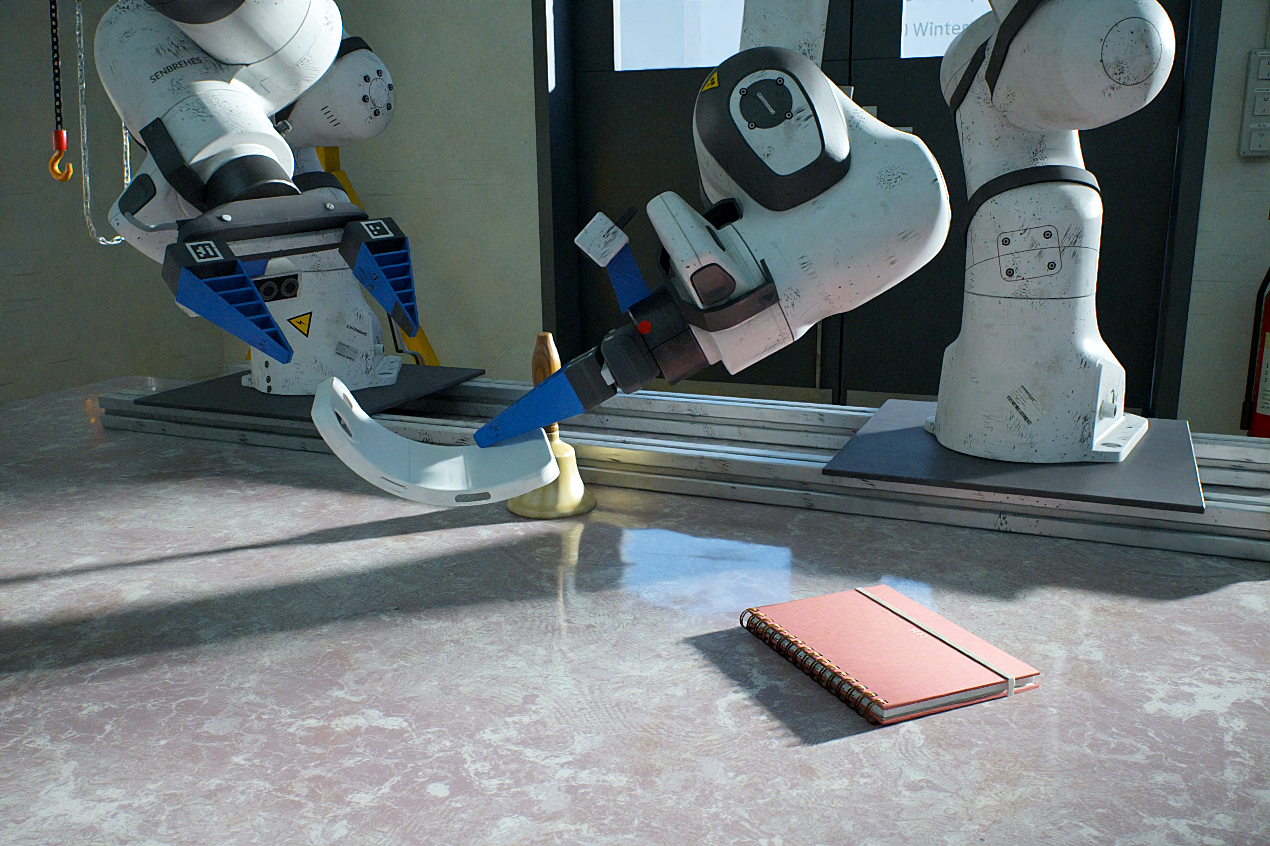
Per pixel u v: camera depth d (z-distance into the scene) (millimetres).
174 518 996
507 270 3555
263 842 523
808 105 681
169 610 793
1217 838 514
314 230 786
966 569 845
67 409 1439
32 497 1065
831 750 594
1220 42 2697
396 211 3655
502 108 3431
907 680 645
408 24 3482
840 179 688
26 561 895
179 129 766
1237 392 2861
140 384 1591
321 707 650
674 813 540
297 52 807
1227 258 2799
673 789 560
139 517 1000
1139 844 510
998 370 962
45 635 755
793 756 589
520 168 3456
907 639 700
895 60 3143
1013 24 867
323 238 789
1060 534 906
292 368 1275
